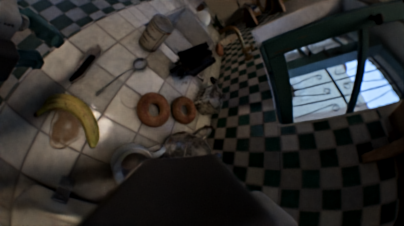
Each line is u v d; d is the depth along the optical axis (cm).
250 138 32.3
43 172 8.5
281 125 28.2
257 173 24.5
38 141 9.3
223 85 58.7
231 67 63.1
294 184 16.4
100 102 20.3
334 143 13.7
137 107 24.8
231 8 95.8
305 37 14.7
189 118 35.6
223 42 76.8
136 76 28.2
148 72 31.3
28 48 31.1
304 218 10.2
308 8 39.6
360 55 8.2
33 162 7.5
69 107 13.6
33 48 34.9
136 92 27.5
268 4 69.6
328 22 9.7
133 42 28.7
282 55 20.2
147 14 34.2
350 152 9.7
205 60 30.5
